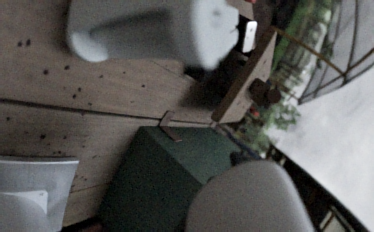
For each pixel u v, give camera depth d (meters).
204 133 0.380
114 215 0.214
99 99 0.122
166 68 0.169
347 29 2.178
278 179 0.052
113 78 0.122
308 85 5.597
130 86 0.144
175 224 0.164
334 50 3.150
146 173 0.188
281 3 2.386
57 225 0.134
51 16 0.050
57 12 0.052
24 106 0.064
